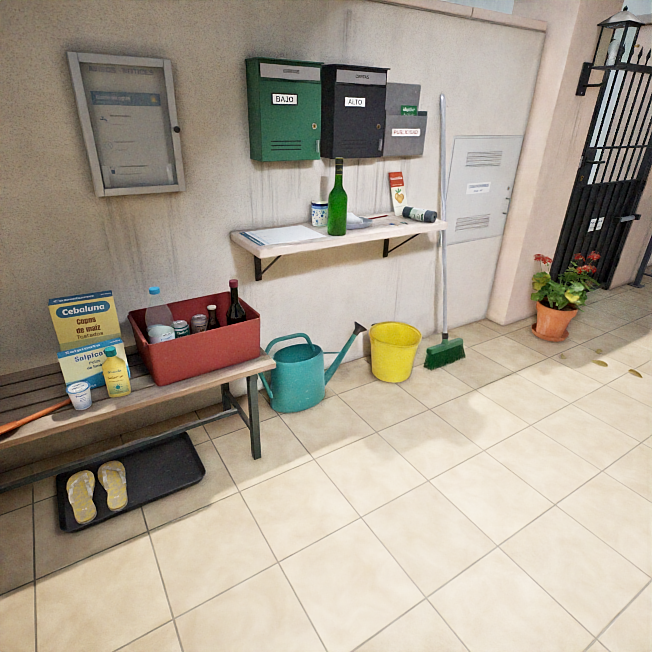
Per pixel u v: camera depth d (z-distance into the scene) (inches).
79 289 61.67
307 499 62.77
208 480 65.49
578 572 53.75
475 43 81.60
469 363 98.10
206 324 65.38
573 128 98.28
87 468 66.77
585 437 76.43
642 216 134.11
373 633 46.88
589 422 80.21
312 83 63.40
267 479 65.96
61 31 49.81
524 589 51.65
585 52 90.33
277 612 48.59
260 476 66.46
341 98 66.75
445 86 81.82
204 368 59.43
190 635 46.25
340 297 88.67
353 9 66.77
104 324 58.05
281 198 72.87
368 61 71.49
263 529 58.11
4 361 60.18
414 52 75.42
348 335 94.24
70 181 56.00
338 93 66.16
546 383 91.55
